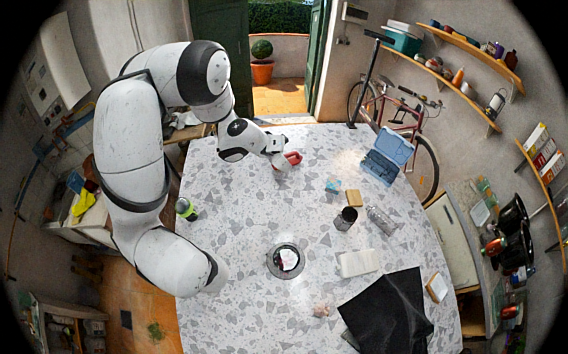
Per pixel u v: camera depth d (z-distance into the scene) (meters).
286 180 0.779
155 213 0.199
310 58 2.071
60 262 0.520
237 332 0.438
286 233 0.645
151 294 1.016
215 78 0.177
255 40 2.453
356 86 1.686
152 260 0.205
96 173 0.124
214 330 0.432
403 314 0.398
